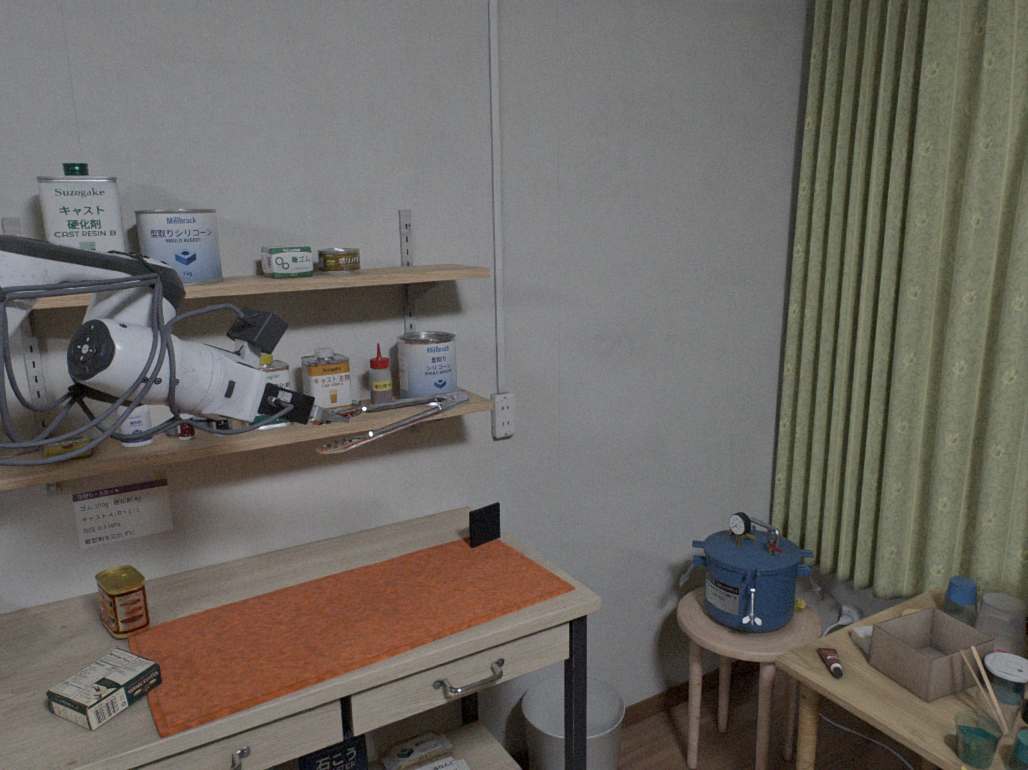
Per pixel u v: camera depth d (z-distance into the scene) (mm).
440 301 1628
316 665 1143
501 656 1271
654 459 2025
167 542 1437
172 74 1299
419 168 1550
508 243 1685
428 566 1451
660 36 1786
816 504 2115
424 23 1501
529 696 1859
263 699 1067
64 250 828
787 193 2091
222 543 1489
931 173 1754
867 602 2144
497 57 1580
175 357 894
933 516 1824
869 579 2031
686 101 1859
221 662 1155
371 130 1487
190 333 1389
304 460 1542
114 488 1372
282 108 1398
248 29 1345
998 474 1691
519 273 1713
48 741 996
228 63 1339
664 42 1795
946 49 1704
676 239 1924
